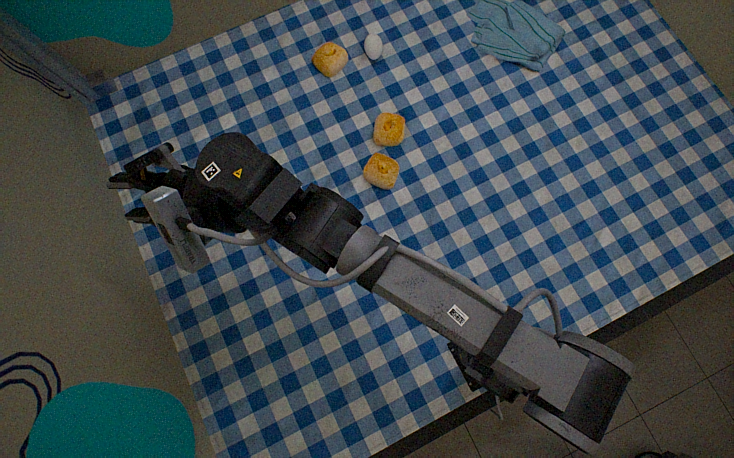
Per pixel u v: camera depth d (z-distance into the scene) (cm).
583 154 80.5
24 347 42.4
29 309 45.3
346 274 33.7
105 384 51.1
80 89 80.2
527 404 32.1
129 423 51.9
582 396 29.3
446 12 88.5
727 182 79.1
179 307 73.7
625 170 79.7
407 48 86.3
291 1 88.6
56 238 55.3
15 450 36.5
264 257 75.8
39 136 62.7
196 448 63.5
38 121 64.4
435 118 82.5
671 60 85.5
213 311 73.5
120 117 82.7
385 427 68.9
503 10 86.8
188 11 78.9
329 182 79.3
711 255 75.7
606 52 86.0
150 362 62.6
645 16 88.1
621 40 86.7
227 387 70.4
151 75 85.0
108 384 51.6
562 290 74.2
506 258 75.7
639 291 74.2
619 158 80.3
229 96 83.8
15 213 50.2
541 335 31.0
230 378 70.8
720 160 80.2
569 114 82.6
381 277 33.3
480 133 81.7
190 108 83.1
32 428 39.0
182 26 81.4
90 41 75.0
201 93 83.9
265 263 75.5
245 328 72.8
